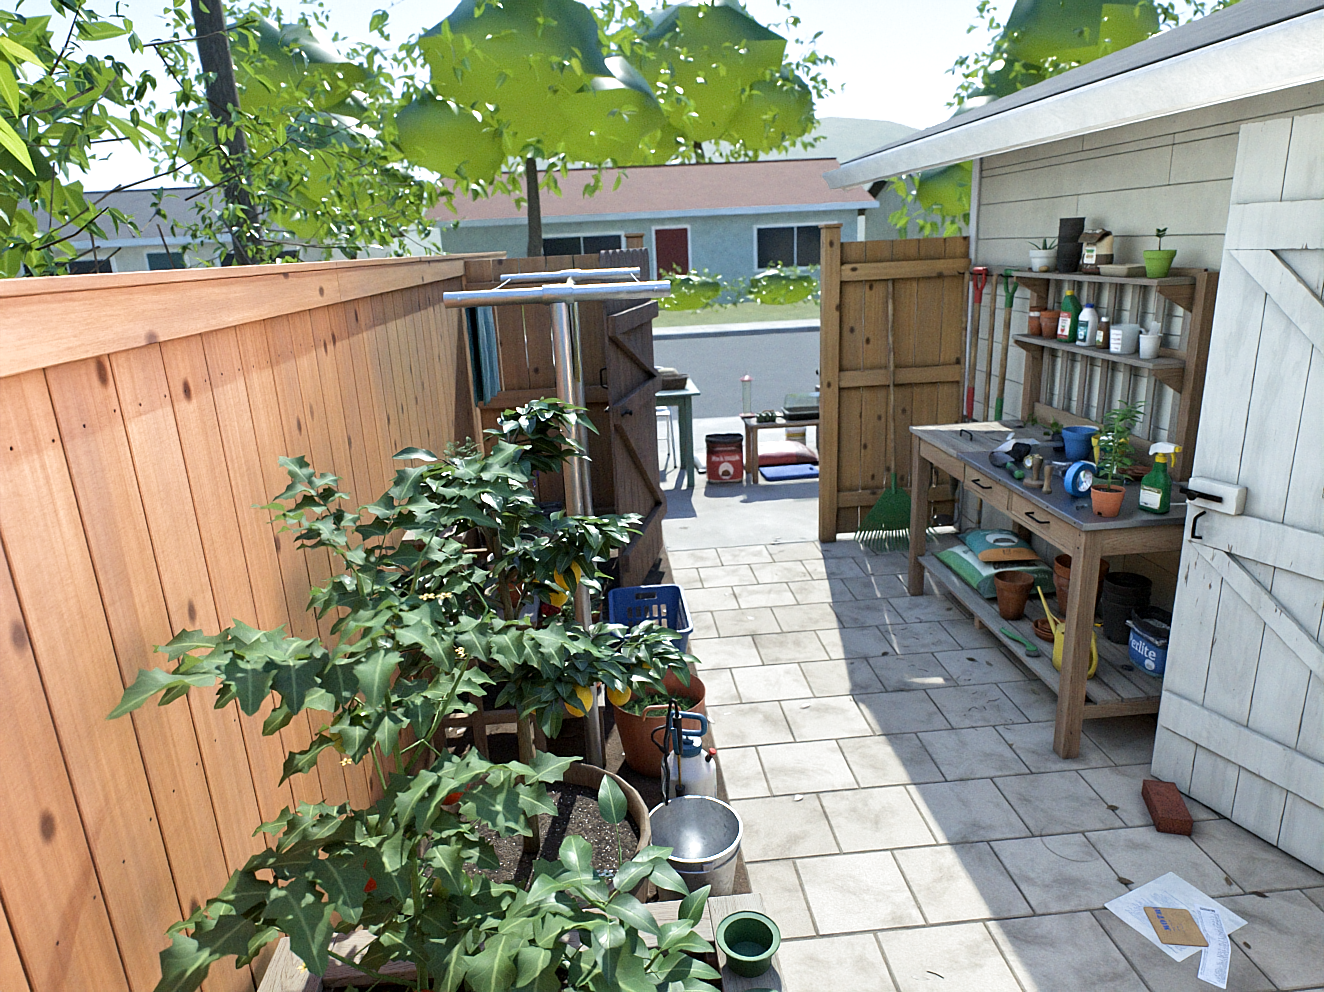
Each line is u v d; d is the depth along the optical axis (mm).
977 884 2397
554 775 1308
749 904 1643
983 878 2418
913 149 3479
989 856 2501
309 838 1213
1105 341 3354
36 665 1040
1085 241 3343
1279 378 2258
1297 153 2135
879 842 2582
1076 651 2821
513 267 4581
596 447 4897
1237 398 2367
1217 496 2408
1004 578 3564
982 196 4572
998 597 3516
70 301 1115
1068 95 2527
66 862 1063
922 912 2313
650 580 4681
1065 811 2677
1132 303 3287
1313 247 2118
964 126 3231
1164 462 2706
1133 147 3285
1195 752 2659
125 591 1233
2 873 953
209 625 1481
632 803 2184
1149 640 3008
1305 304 2156
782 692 3462
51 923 1028
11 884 966
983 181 4549
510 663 1161
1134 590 3173
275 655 1017
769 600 4349
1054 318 3692
